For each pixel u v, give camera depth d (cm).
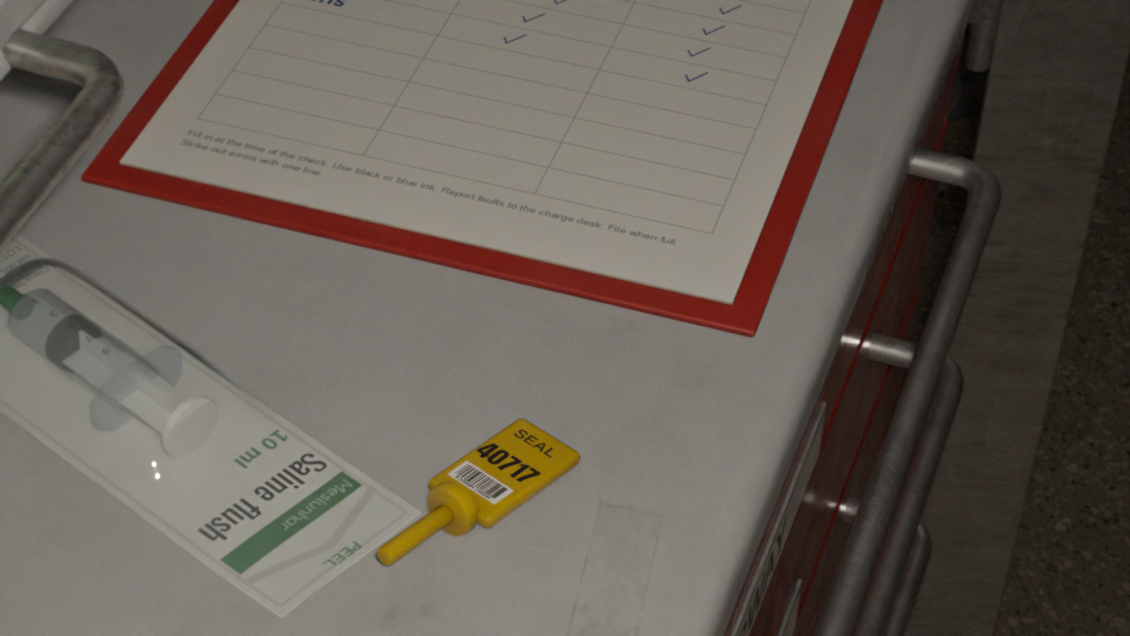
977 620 128.8
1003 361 114.9
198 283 71.4
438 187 74.4
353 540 63.4
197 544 63.0
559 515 64.5
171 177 74.6
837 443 90.6
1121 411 205.0
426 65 79.2
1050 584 189.9
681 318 70.3
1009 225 108.8
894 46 81.2
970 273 81.3
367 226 73.0
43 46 56.6
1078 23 100.5
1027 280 111.1
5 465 65.5
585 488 65.3
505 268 71.7
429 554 63.4
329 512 64.2
